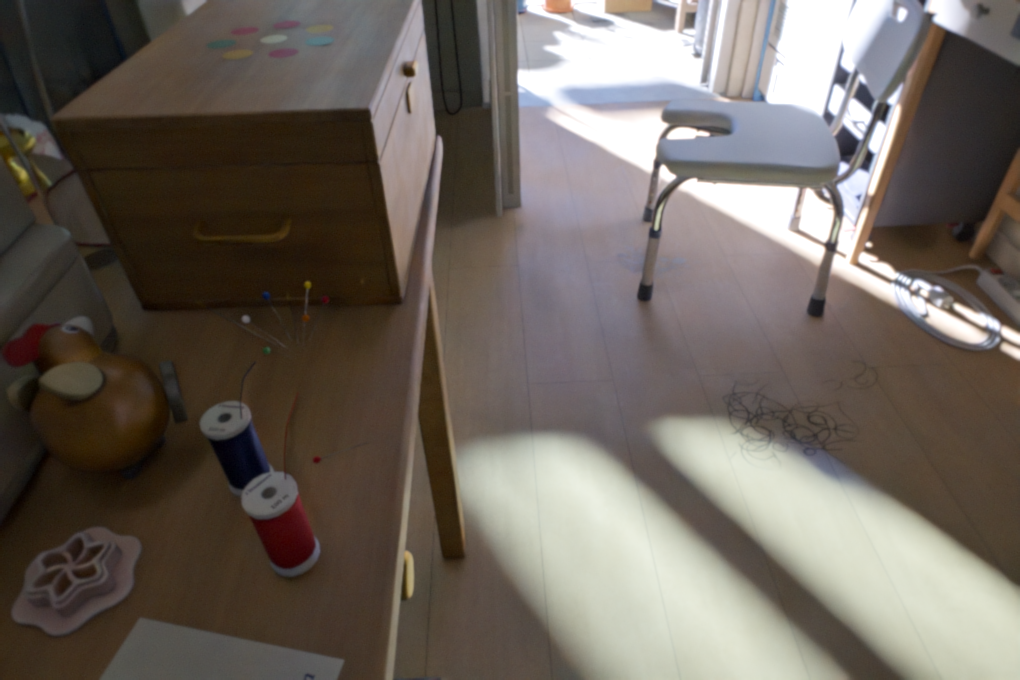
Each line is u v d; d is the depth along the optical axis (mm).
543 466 1321
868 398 1436
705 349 1572
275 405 430
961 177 1734
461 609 1100
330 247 476
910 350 1548
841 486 1264
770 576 1128
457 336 1636
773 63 2515
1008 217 1764
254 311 507
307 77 457
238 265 485
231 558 346
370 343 474
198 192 448
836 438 1354
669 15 3704
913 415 1395
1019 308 1596
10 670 305
